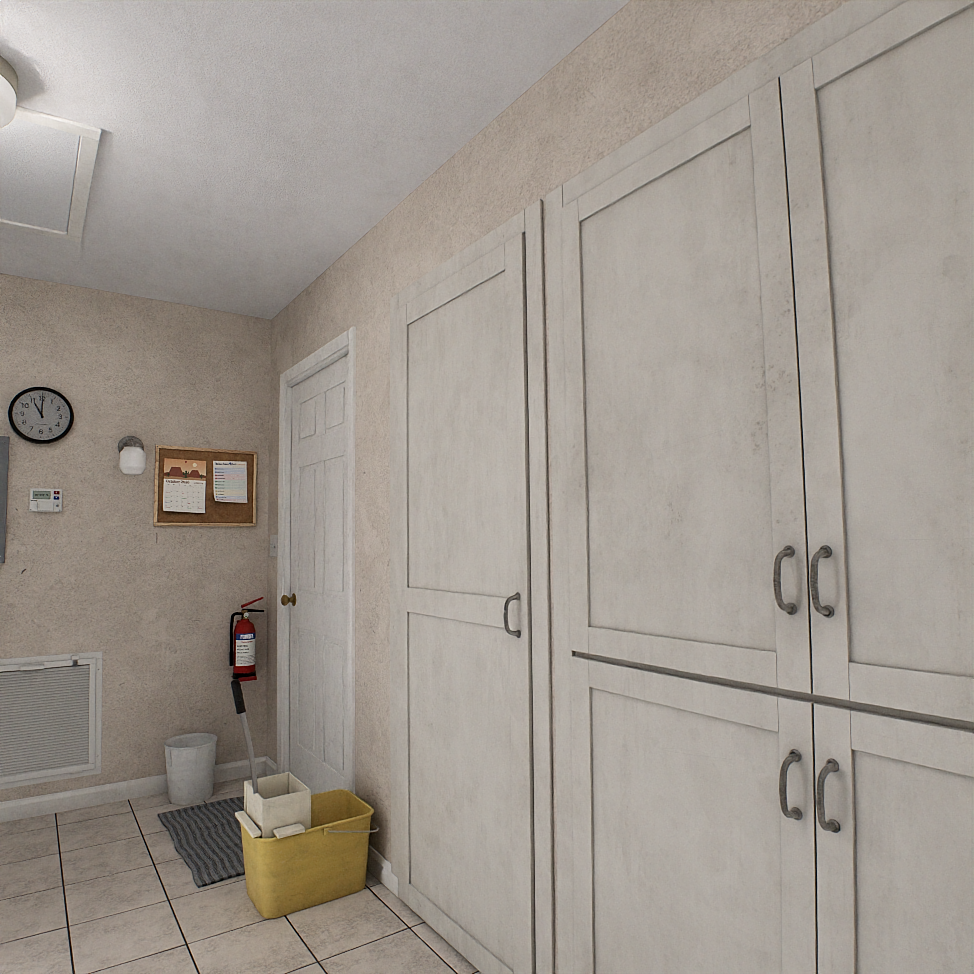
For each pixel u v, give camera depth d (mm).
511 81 1729
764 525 1146
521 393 1714
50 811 2851
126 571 3111
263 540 3500
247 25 1514
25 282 2939
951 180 914
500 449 1795
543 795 1603
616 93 1489
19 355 2910
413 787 2126
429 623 2075
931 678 912
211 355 3404
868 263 1010
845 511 1031
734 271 1210
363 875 2241
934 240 932
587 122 1567
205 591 3313
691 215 1294
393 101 1805
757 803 1135
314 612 3002
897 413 970
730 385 1211
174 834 2644
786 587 1100
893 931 941
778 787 1104
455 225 2049
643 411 1383
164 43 1560
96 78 1672
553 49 1611
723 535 1214
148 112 1820
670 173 1340
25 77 1653
